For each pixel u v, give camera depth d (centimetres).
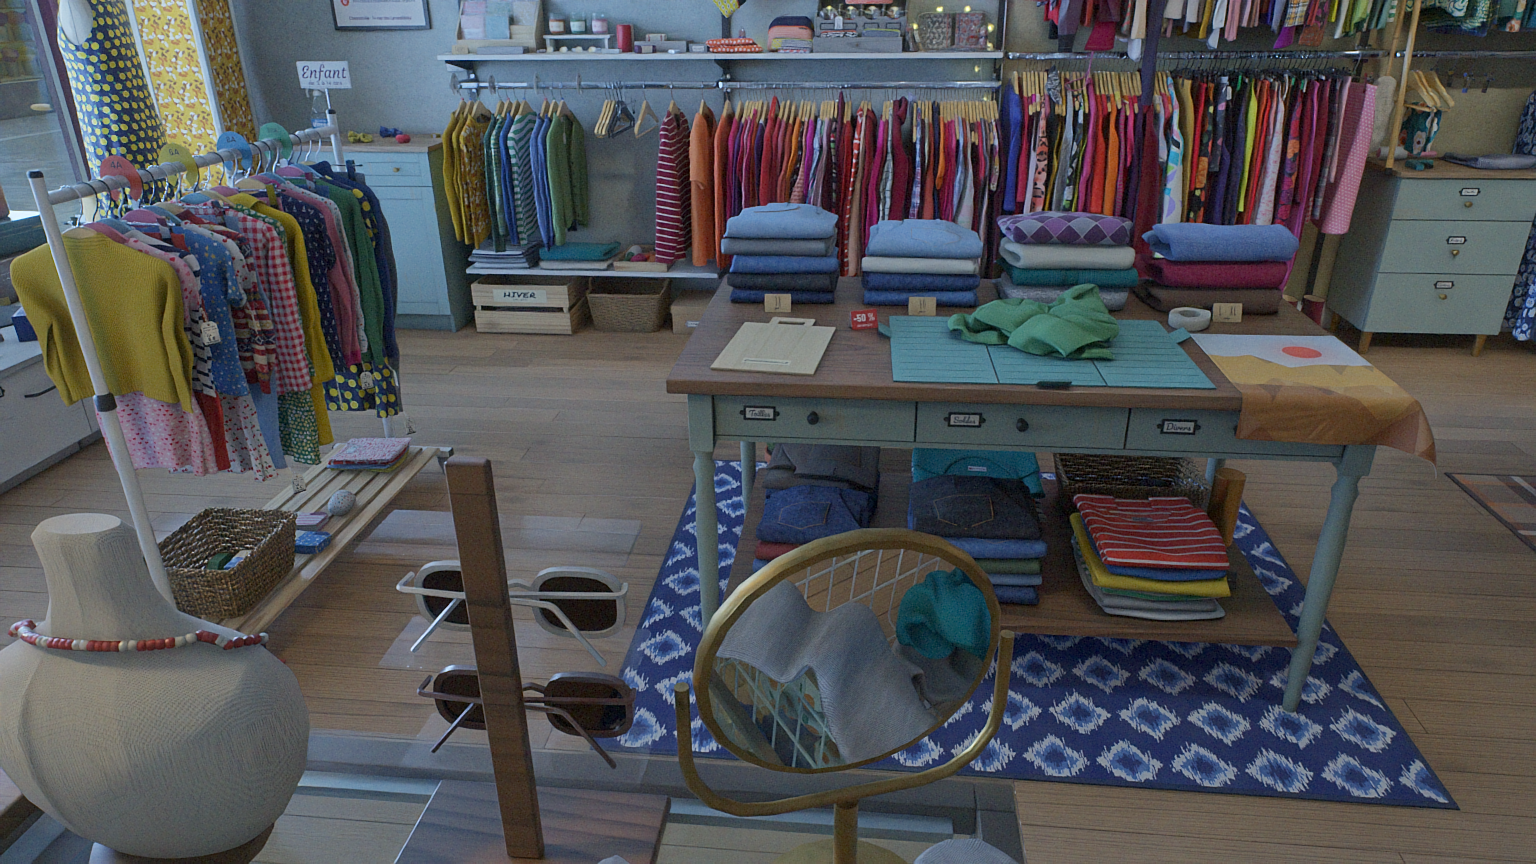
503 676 58.3
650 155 463.2
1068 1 371.8
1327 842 182.7
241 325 224.7
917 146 399.0
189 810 60.1
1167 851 181.1
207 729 58.1
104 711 57.2
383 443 312.0
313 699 222.9
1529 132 408.5
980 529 212.5
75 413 338.5
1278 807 190.6
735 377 193.8
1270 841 183.0
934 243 229.0
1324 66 417.7
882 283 233.1
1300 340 210.7
